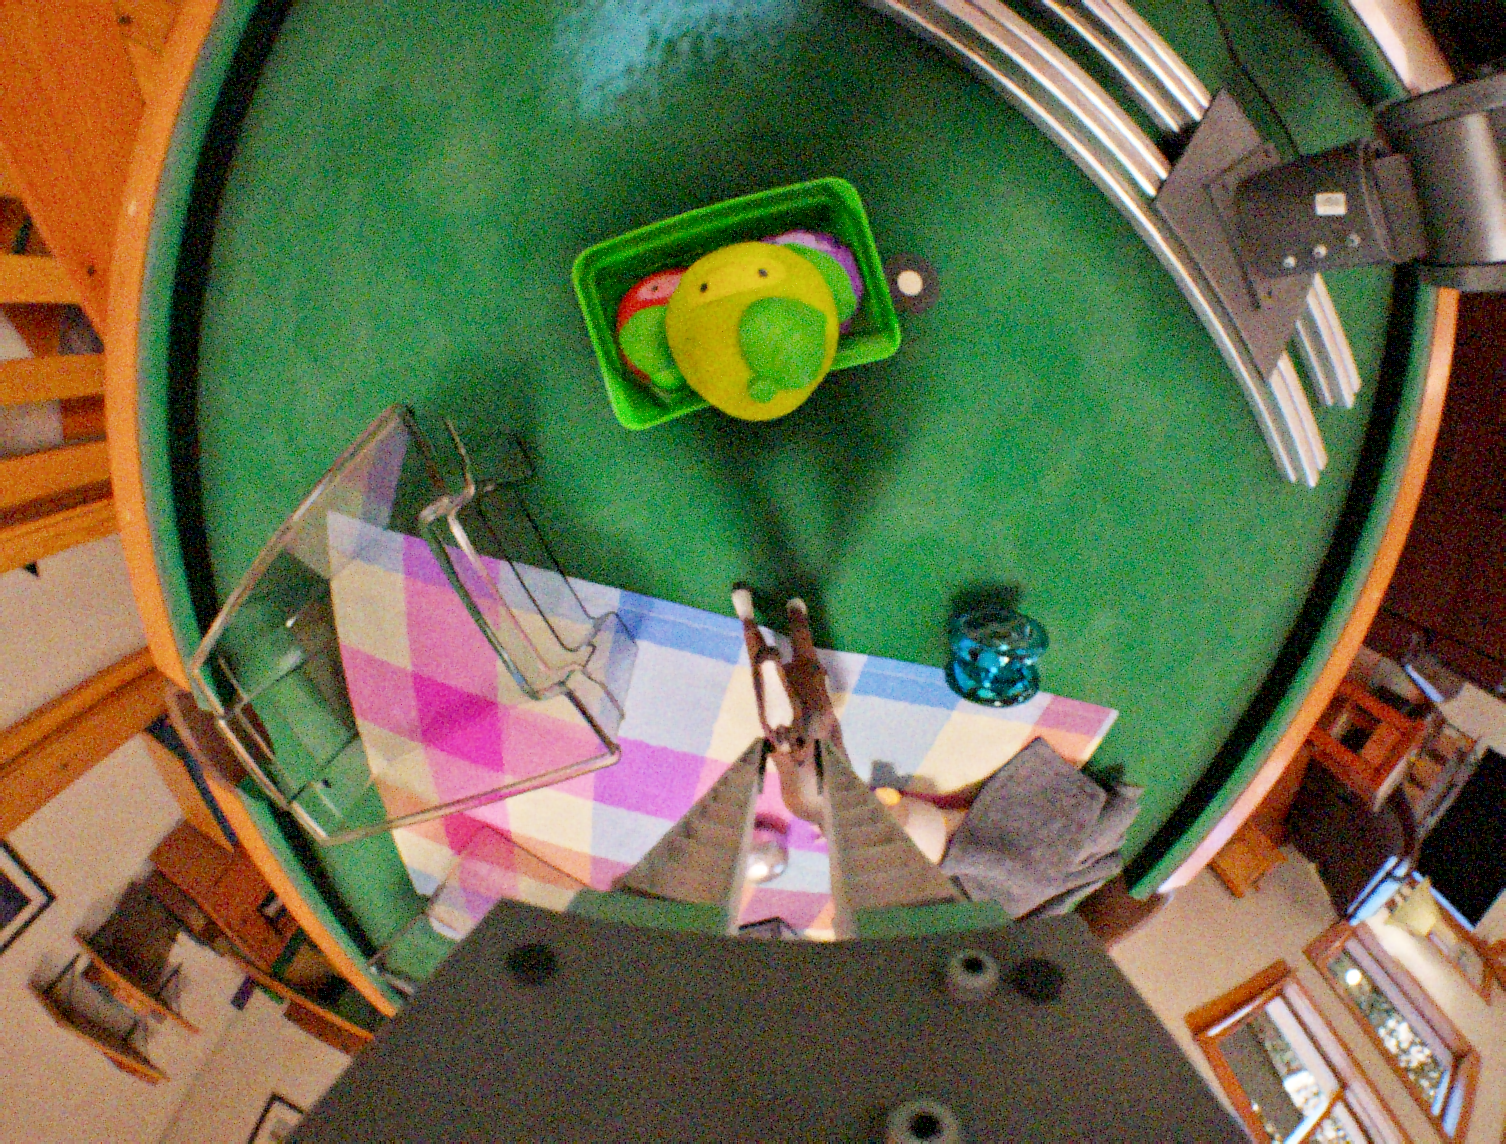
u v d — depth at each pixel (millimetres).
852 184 166
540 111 138
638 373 159
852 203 131
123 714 644
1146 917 394
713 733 271
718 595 239
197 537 188
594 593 234
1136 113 138
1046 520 232
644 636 245
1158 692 288
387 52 101
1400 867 815
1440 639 782
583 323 185
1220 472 223
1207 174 124
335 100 107
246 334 154
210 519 195
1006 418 210
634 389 156
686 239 143
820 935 376
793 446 213
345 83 103
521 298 177
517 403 196
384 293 165
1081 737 296
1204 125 111
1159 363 198
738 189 165
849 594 242
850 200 131
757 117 150
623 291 153
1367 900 989
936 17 112
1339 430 210
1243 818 319
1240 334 159
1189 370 199
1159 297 183
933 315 191
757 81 142
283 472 192
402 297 167
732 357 101
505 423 199
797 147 158
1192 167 123
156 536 153
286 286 150
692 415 205
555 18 114
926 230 175
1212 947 1197
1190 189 129
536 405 197
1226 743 327
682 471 214
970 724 281
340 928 357
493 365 188
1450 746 1434
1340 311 171
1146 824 361
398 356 179
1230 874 1577
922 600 246
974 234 175
